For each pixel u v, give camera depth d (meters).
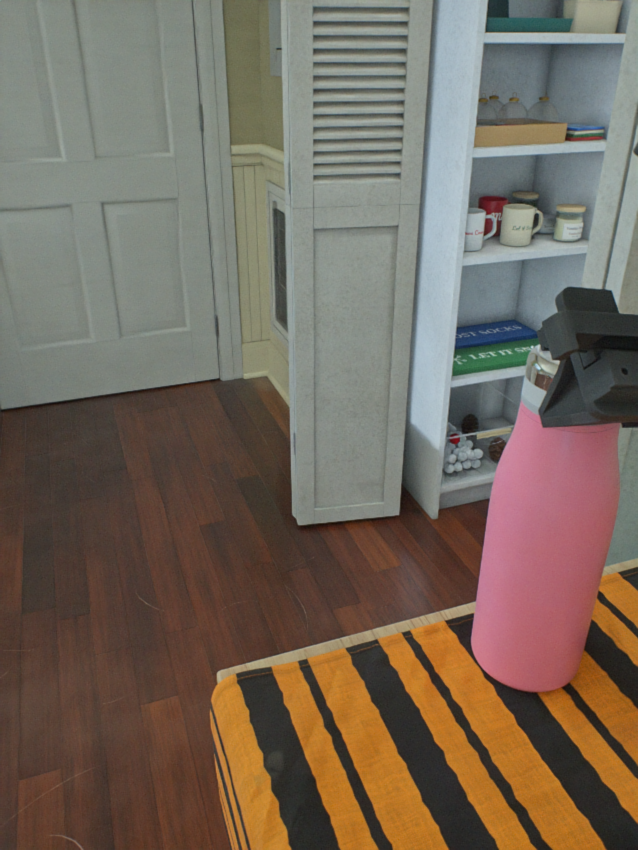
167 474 2.369
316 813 0.375
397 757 0.408
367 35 1.529
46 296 2.653
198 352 2.958
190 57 2.455
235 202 2.730
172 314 2.850
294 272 1.725
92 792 1.353
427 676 0.461
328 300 1.782
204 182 2.659
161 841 1.268
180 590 1.860
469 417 2.346
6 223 2.496
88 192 2.538
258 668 0.463
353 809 0.380
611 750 0.412
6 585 1.878
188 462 2.438
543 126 1.719
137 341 2.847
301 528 2.100
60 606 1.807
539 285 2.181
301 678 0.459
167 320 2.854
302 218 1.667
